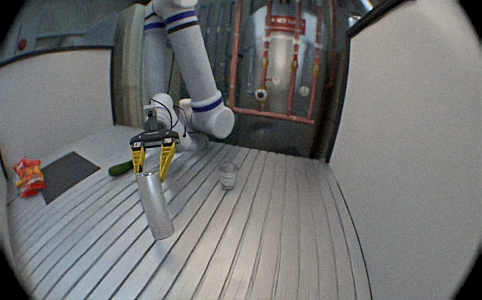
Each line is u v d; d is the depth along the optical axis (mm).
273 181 723
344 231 427
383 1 220
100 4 1046
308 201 580
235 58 1119
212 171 751
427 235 124
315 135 1777
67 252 197
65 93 680
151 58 551
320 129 2029
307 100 1232
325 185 685
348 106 692
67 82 669
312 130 1421
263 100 1176
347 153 653
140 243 338
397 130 307
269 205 572
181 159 815
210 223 471
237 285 280
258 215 507
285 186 684
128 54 1295
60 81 598
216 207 527
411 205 205
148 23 469
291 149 1321
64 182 438
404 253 168
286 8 951
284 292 261
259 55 1180
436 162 151
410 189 223
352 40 593
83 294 122
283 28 1003
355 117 605
